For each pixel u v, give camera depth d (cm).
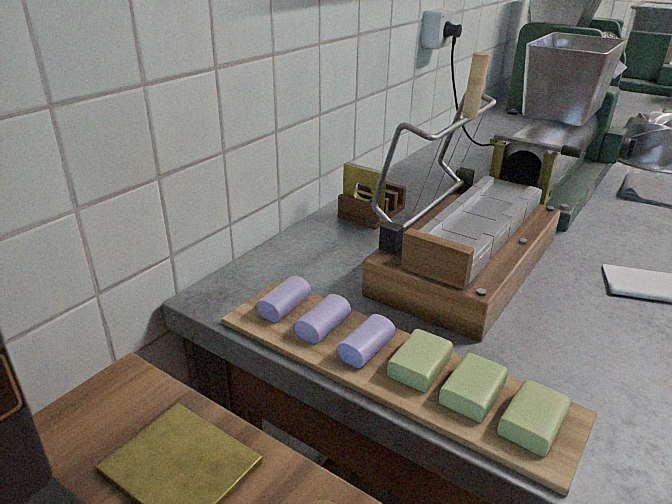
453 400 63.7
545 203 102.7
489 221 88.2
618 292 87.2
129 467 51.6
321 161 110.9
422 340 71.1
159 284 84.2
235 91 85.1
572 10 157.5
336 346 74.1
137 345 84.2
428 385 66.3
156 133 75.1
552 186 107.9
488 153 143.8
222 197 89.9
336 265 94.3
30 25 57.7
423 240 76.4
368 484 131.7
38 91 60.3
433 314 79.6
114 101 68.3
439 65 143.1
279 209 104.2
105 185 70.9
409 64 129.3
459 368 66.7
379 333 72.0
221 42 79.8
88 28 62.8
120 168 72.0
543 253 97.5
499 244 85.2
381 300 84.4
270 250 98.4
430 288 77.9
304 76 98.1
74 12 60.9
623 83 203.7
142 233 78.4
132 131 71.8
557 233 105.8
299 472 52.3
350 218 108.1
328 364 71.0
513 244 87.6
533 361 73.9
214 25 77.8
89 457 53.4
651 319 82.5
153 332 86.2
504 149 101.9
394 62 123.2
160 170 77.6
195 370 97.8
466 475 61.0
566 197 110.7
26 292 66.4
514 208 89.4
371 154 127.3
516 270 82.3
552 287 89.5
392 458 72.7
